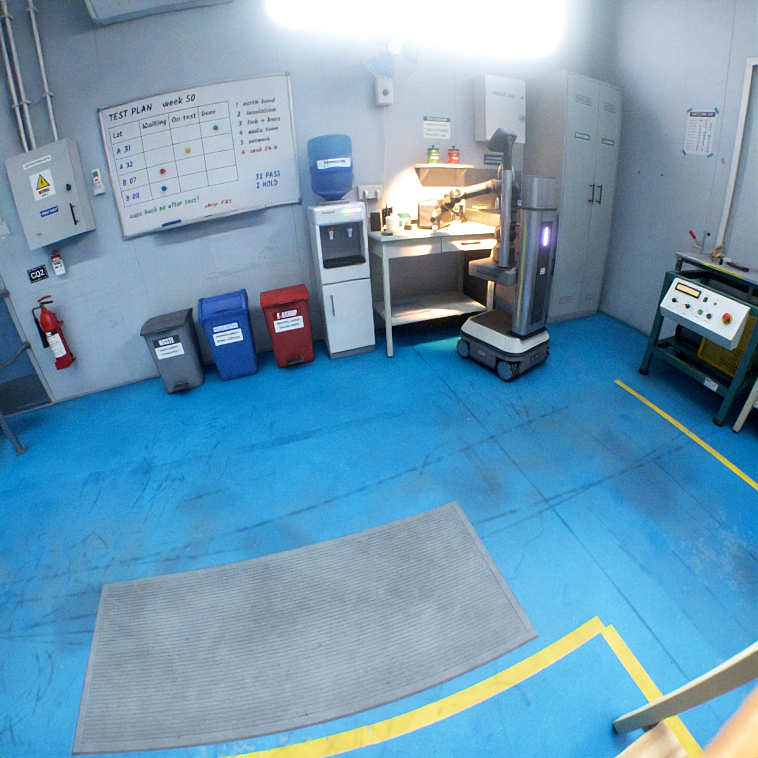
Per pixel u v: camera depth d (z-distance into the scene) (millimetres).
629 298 2506
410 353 2331
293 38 1556
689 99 1465
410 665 805
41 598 886
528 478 1353
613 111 1874
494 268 1790
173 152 1676
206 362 2400
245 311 1995
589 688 670
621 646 741
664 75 1546
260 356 2450
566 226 2246
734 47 1076
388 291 2072
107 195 1656
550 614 876
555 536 1107
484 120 2012
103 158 1543
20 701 584
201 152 1734
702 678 372
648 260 2229
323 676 787
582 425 1591
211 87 1560
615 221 2429
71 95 1288
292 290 2127
